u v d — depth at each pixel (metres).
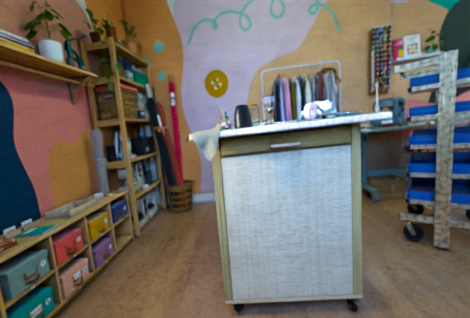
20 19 1.736
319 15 3.055
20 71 1.700
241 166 1.187
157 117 3.002
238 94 3.271
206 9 3.153
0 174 1.514
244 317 1.311
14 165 1.604
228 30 3.167
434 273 1.491
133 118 2.601
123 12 3.242
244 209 1.216
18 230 1.469
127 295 1.608
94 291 1.694
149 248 2.250
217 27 3.173
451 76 1.554
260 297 1.277
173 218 2.979
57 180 1.942
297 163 1.163
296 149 1.152
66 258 1.575
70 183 2.079
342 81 3.142
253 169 1.184
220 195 1.212
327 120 1.006
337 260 1.214
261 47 3.164
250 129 1.036
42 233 1.407
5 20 1.628
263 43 3.155
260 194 1.199
